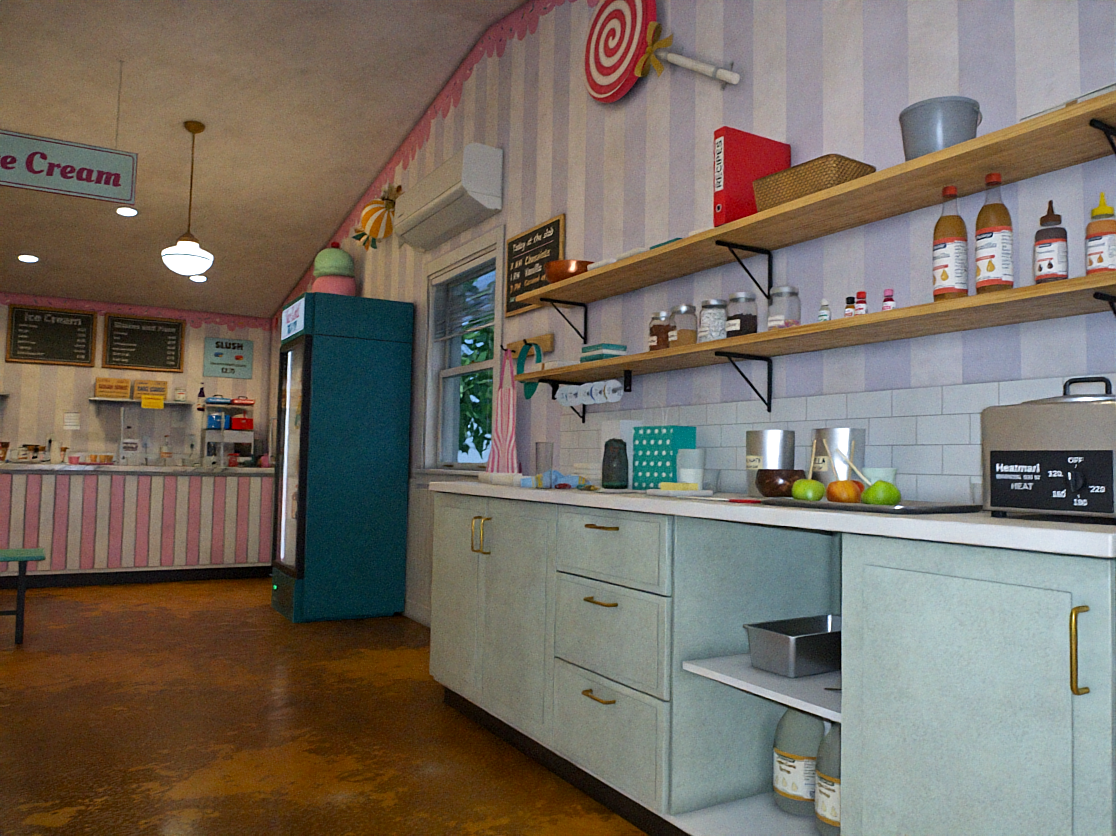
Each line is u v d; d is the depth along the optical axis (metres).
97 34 4.500
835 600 2.378
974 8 2.101
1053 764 1.265
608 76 3.427
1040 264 1.745
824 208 2.227
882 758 1.530
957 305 1.810
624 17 3.344
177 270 5.340
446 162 4.502
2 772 2.552
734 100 2.870
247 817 2.285
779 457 2.338
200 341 8.948
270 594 6.050
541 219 4.024
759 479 2.213
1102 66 1.826
